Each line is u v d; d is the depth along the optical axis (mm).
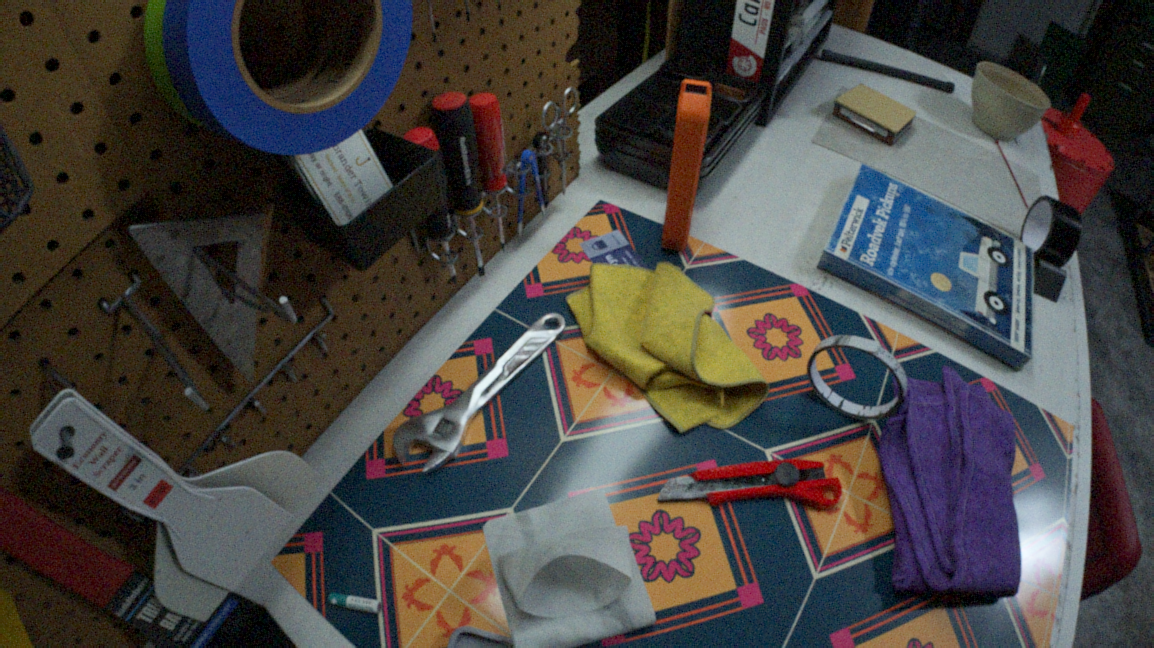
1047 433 440
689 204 523
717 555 393
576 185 669
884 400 474
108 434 192
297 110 214
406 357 511
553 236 612
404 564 389
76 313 215
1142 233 1918
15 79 138
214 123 188
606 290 532
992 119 766
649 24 985
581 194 658
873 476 427
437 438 443
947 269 543
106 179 201
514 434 461
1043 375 485
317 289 385
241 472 294
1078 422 445
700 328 479
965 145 769
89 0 155
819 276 574
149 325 260
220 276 301
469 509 419
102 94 184
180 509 246
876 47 1015
